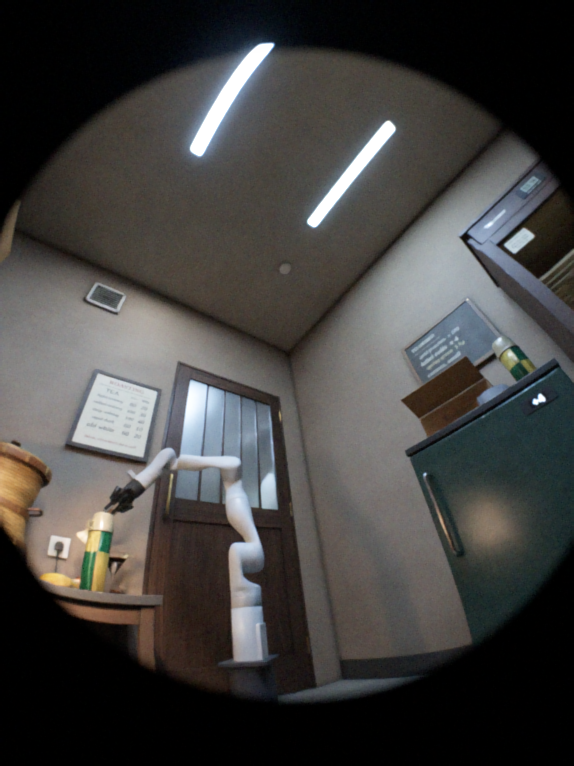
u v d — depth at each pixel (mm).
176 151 1697
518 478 694
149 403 1755
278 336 3001
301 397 2697
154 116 1516
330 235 2277
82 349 1687
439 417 1091
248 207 2039
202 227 2099
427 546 1358
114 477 1390
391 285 2219
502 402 802
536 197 967
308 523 1973
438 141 1809
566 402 655
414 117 1686
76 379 1556
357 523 1744
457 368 1014
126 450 1495
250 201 2010
